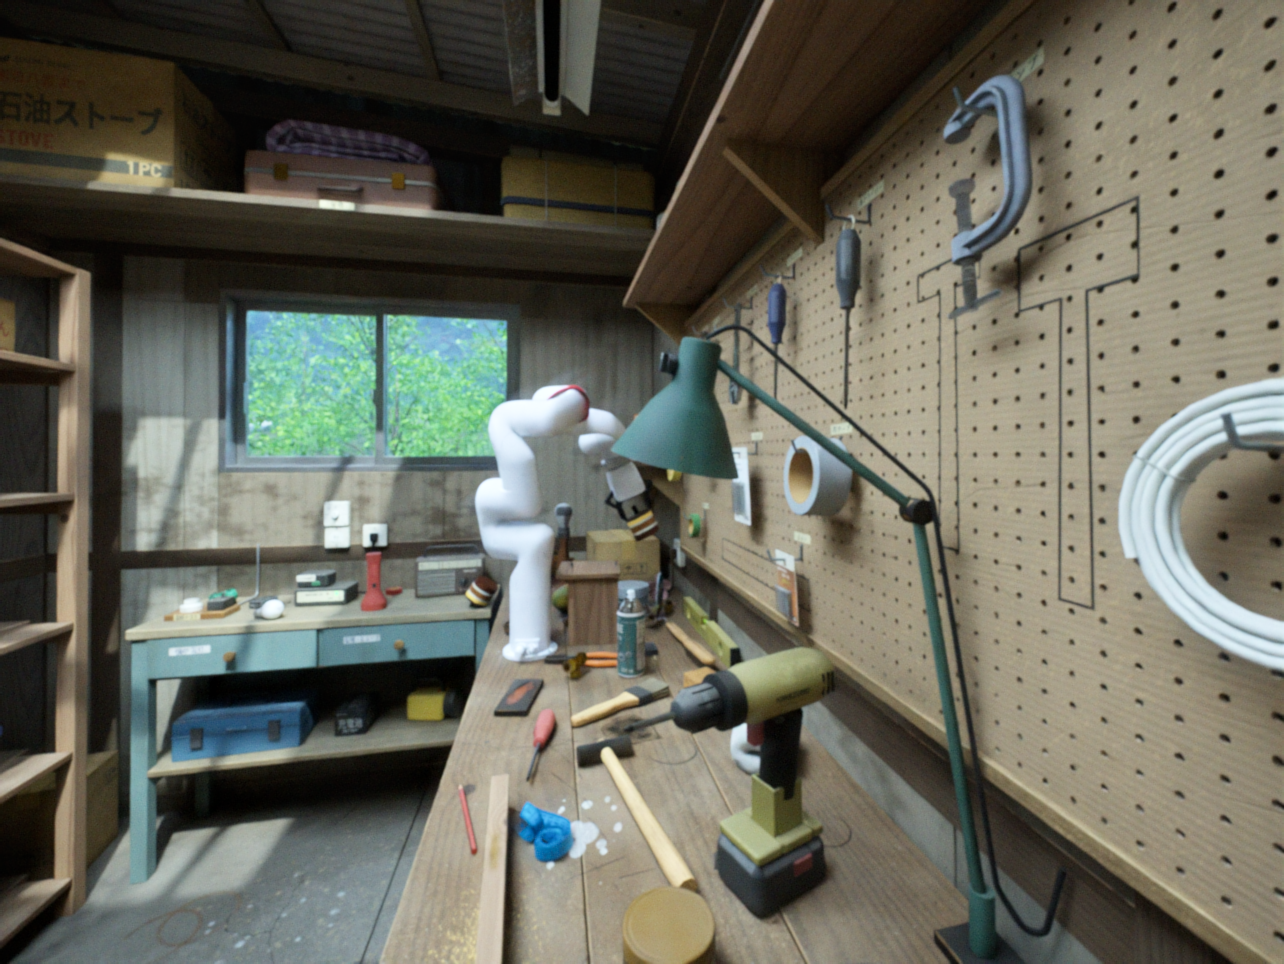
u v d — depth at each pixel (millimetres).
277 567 2081
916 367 616
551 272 2304
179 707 2009
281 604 1779
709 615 1546
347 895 1620
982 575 522
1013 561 487
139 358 1992
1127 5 391
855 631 740
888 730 723
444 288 2221
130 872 1663
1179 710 358
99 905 1586
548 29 1028
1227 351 333
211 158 1841
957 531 553
